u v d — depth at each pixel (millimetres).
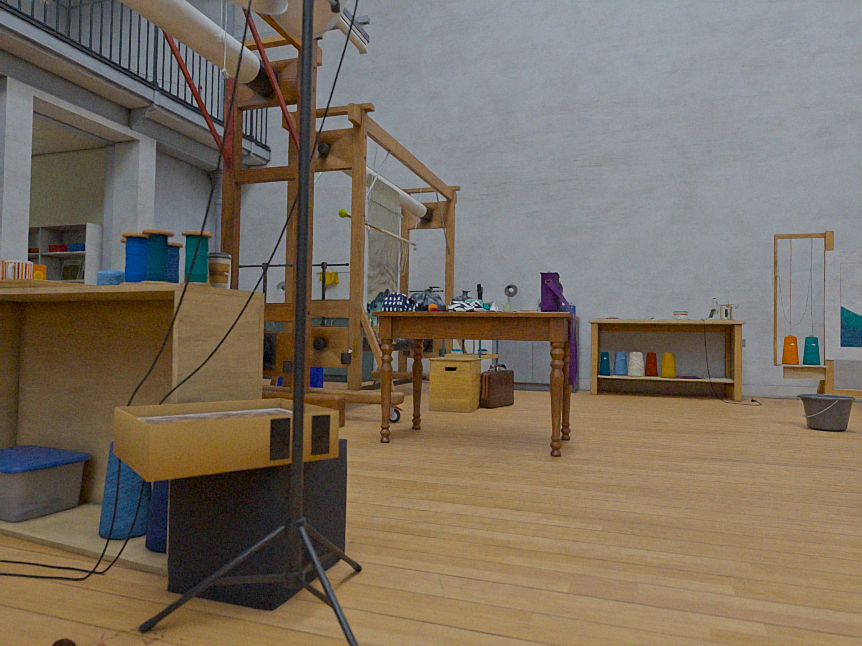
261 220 8819
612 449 3306
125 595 1357
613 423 4355
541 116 7537
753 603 1376
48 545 1657
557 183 7448
